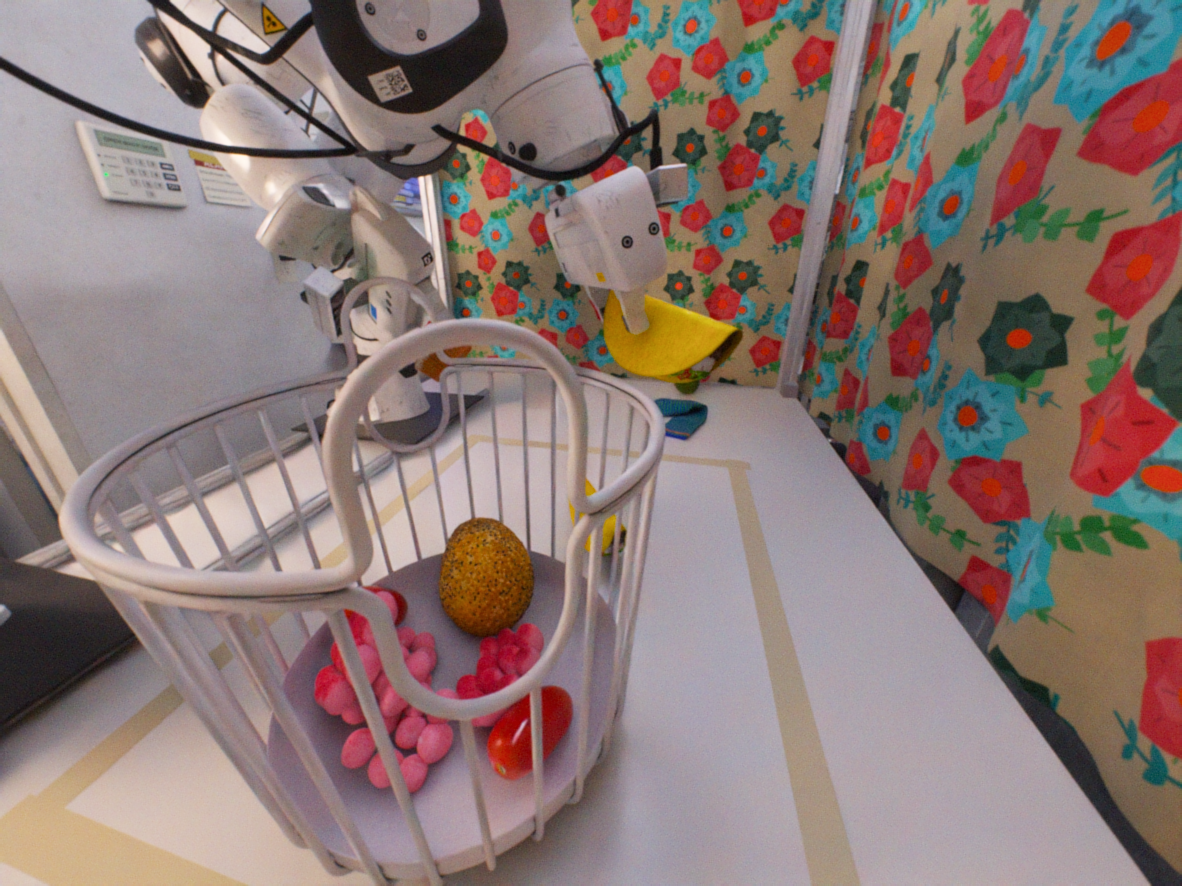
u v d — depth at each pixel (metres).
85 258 0.875
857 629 0.423
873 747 0.322
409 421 0.897
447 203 1.236
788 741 0.326
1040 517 0.389
